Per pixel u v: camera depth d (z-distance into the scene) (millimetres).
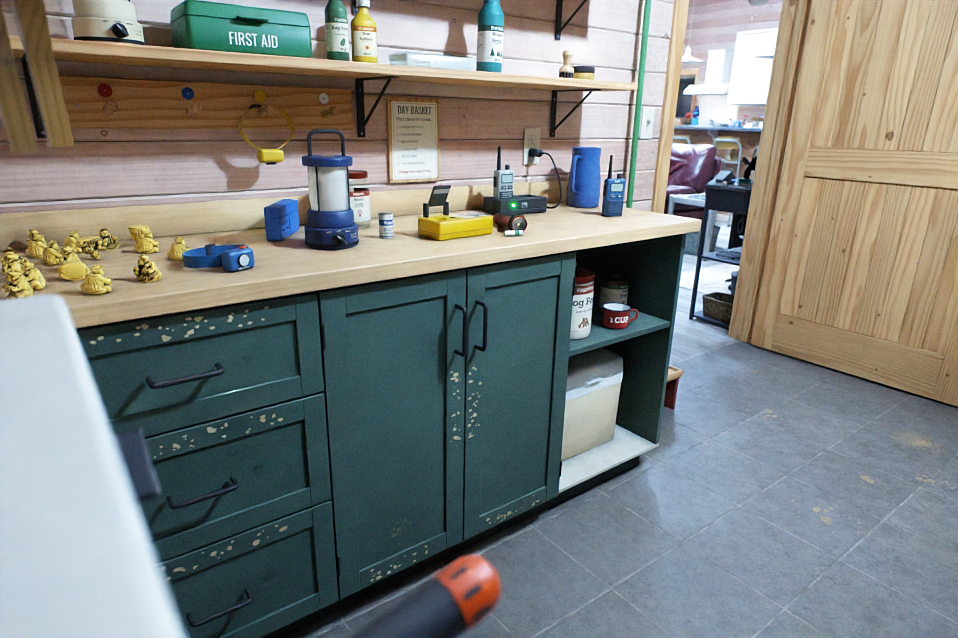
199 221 1434
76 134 1261
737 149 7113
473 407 1478
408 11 1625
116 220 1330
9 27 1154
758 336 3257
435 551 1535
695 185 5798
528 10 1856
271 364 1137
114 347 962
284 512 1234
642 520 1845
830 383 2853
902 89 2563
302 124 1515
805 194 2945
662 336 1977
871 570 1659
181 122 1353
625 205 2376
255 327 1099
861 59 2658
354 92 1600
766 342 3229
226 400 1097
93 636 144
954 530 1832
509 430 1590
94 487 200
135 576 163
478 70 1680
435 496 1491
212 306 1019
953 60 2415
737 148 7111
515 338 1511
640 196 2416
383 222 1420
